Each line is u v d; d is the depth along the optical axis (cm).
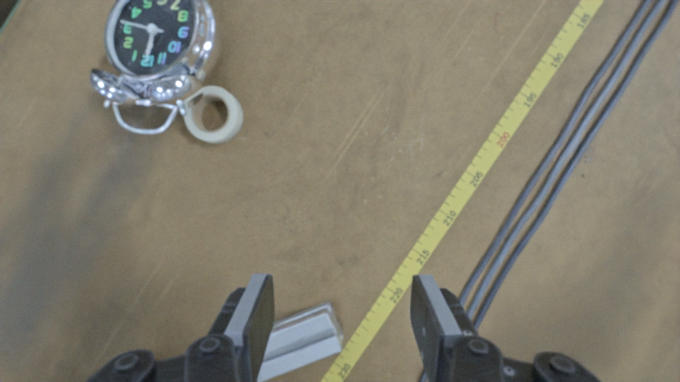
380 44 36.8
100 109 38.4
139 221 38.2
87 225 38.5
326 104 37.1
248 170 37.6
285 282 37.4
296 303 37.4
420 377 36.7
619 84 35.5
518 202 35.7
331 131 37.1
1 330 39.1
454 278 36.5
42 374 38.9
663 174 35.4
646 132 35.4
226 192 37.7
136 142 38.2
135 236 38.3
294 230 37.3
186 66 33.1
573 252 35.8
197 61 33.6
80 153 38.6
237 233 37.7
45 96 38.7
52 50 38.7
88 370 38.6
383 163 36.8
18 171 38.9
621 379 35.6
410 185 36.7
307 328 33.1
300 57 37.2
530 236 35.5
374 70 36.8
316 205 37.2
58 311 38.8
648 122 35.4
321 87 37.1
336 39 37.0
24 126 38.9
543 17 35.9
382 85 36.8
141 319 38.3
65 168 38.6
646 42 35.1
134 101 34.6
